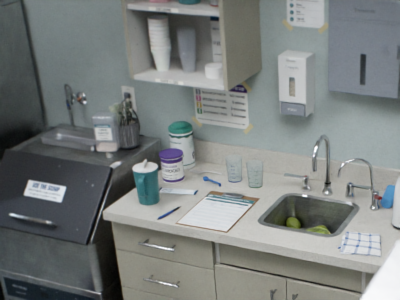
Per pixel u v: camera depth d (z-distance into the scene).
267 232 2.905
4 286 3.542
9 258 3.431
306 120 3.219
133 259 3.201
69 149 3.420
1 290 3.702
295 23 3.027
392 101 3.027
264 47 3.132
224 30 2.820
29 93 3.625
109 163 3.275
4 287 3.546
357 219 2.989
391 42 2.811
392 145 3.120
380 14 2.777
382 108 3.058
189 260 3.079
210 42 3.194
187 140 3.366
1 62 3.423
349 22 2.837
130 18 2.981
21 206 3.292
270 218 3.059
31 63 3.599
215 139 3.448
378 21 2.792
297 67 3.007
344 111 3.130
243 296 3.059
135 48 3.049
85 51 3.493
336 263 2.751
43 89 3.700
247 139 3.381
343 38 2.876
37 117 3.707
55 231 3.206
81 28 3.440
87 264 3.249
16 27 3.467
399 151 3.121
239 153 3.407
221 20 2.803
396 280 1.176
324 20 2.975
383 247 2.793
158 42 3.042
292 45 3.079
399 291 1.148
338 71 2.948
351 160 2.937
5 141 3.538
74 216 3.198
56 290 3.406
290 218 3.193
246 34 2.991
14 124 3.571
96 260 3.239
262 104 3.265
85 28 3.432
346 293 2.849
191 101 3.399
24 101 3.604
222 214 3.031
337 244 2.817
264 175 3.366
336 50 2.910
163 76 3.052
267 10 3.048
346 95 3.092
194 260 3.068
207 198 3.160
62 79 3.624
